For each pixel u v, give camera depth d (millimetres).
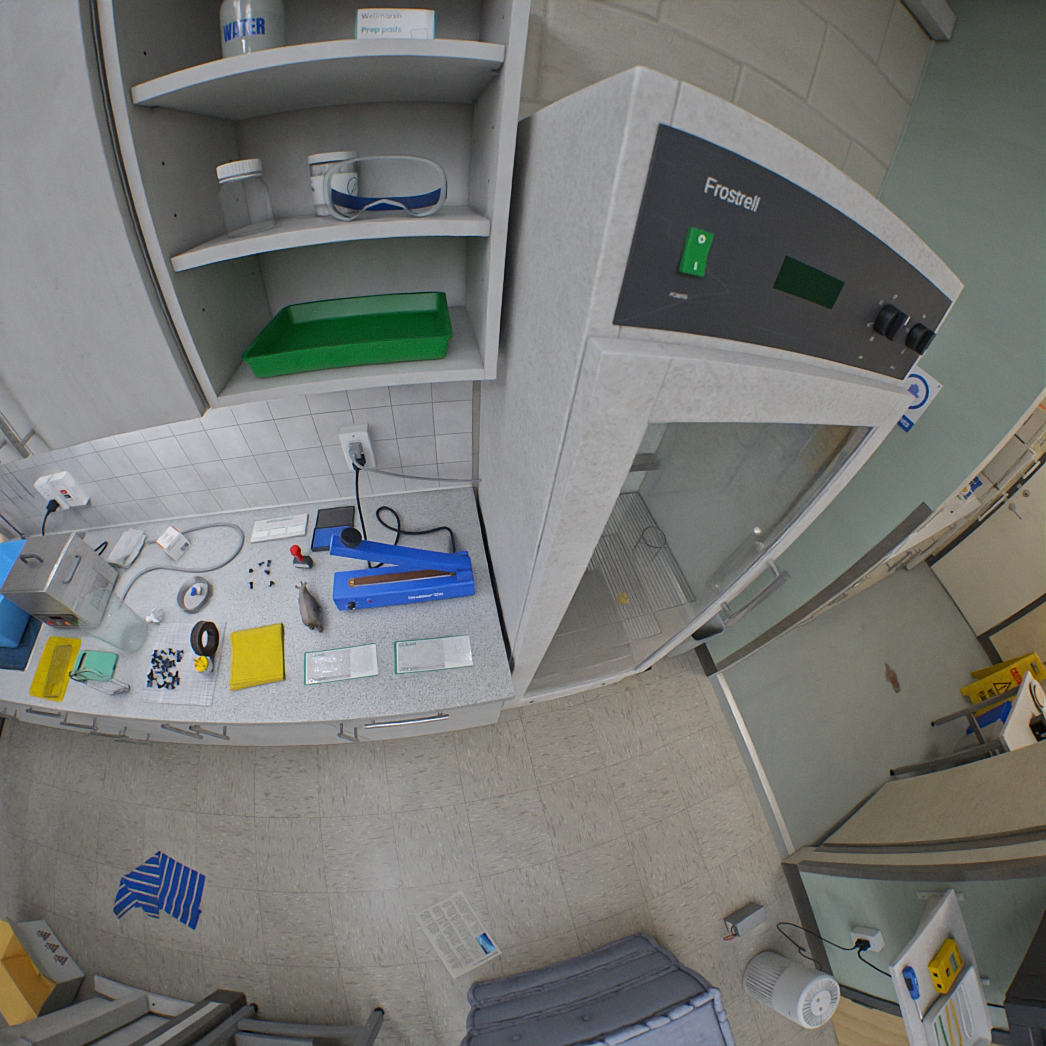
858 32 246
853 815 994
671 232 195
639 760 1313
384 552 679
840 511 906
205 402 390
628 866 1007
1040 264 247
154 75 129
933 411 586
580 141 194
